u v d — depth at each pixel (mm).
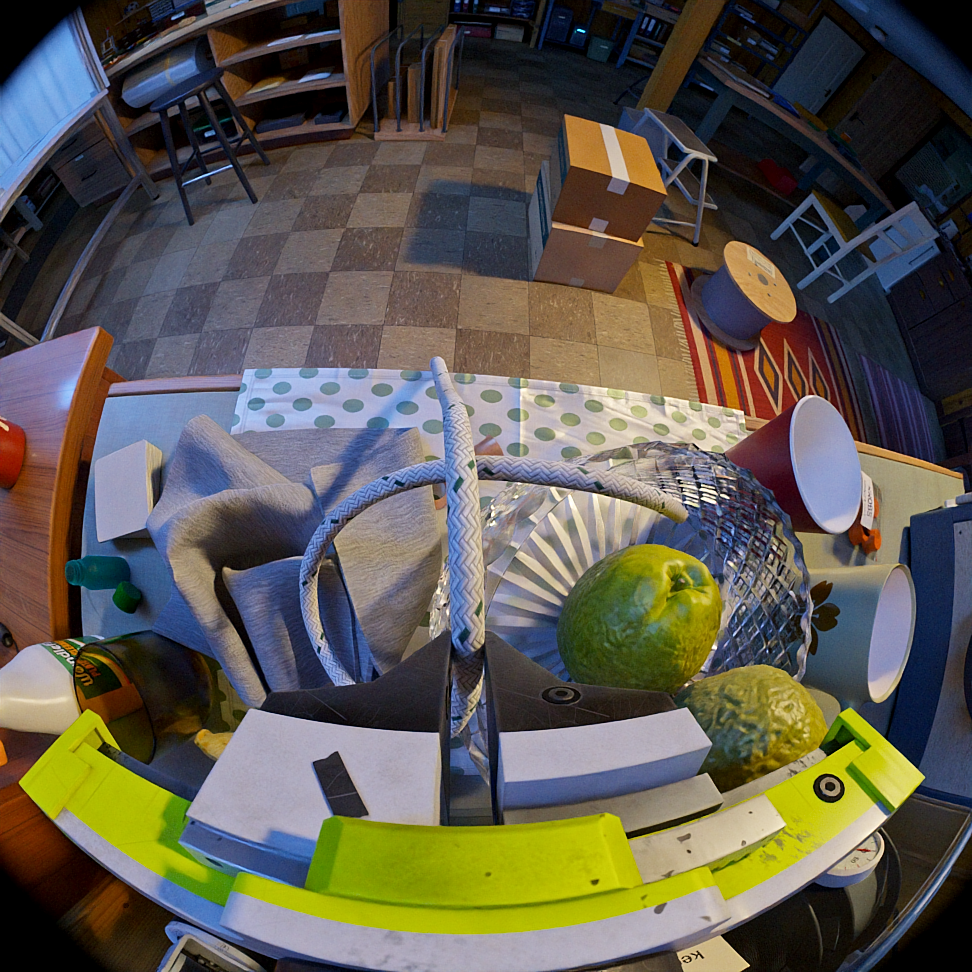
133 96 494
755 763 90
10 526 171
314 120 1092
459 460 116
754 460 206
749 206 1578
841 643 152
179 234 1050
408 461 217
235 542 189
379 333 1067
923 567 268
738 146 1849
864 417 1367
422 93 1047
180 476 198
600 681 154
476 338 1104
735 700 114
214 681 192
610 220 893
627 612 148
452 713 115
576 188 799
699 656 140
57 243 938
